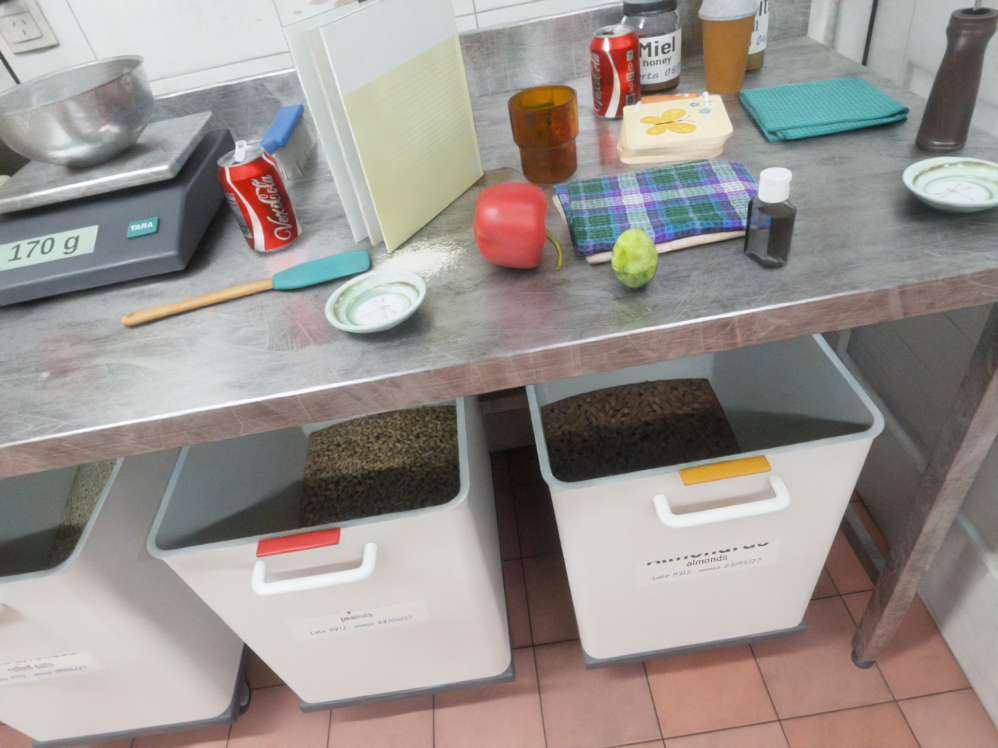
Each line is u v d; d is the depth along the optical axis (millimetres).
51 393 610
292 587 762
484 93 1055
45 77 836
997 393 683
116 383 605
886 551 1274
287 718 1219
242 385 569
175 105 1026
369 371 555
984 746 999
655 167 760
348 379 551
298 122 973
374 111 631
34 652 907
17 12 938
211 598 849
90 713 1052
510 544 1433
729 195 649
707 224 606
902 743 1022
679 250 618
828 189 659
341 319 600
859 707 1073
